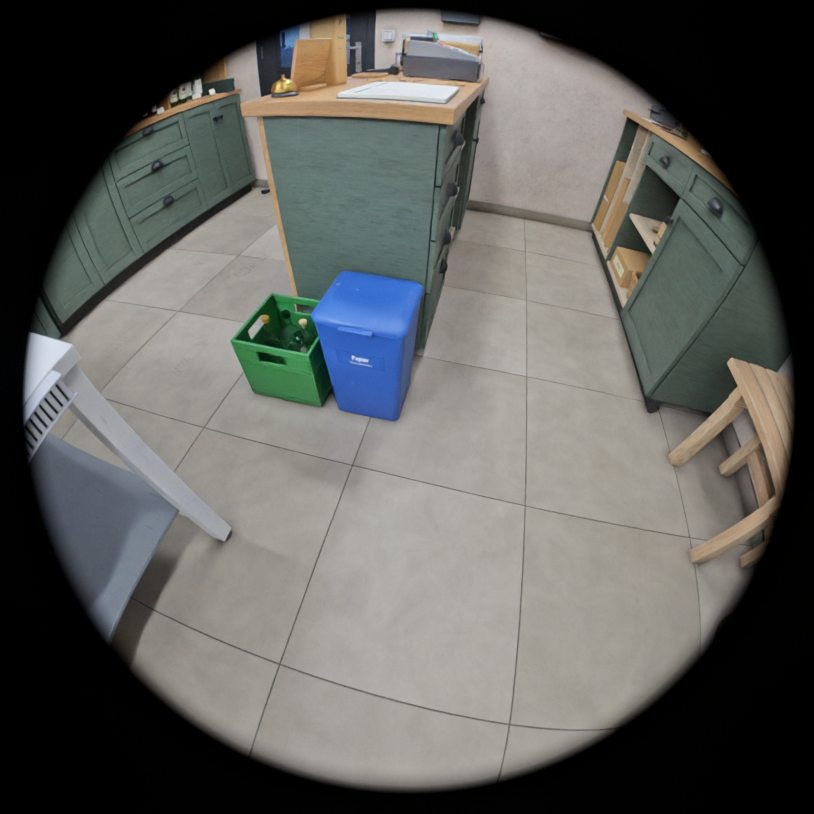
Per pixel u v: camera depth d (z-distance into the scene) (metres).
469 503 1.088
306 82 0.951
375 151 0.888
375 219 1.041
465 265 2.048
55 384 0.385
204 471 1.112
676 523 1.056
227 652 0.787
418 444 1.222
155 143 1.688
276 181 1.008
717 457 1.231
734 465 1.118
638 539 1.022
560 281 1.994
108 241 1.615
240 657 0.783
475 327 1.666
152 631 0.791
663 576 0.945
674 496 1.121
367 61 1.994
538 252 2.220
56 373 0.389
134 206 1.707
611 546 1.008
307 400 1.283
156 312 1.658
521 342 1.610
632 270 1.709
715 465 1.206
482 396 1.382
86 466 0.841
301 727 0.695
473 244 2.236
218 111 2.074
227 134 2.255
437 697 0.755
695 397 1.229
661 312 1.279
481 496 1.107
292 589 0.902
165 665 0.741
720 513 1.076
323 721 0.708
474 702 0.749
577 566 0.969
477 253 2.156
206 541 0.966
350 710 0.729
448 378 1.438
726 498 1.114
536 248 2.256
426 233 1.040
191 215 2.163
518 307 1.793
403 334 0.926
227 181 2.407
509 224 2.490
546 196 2.424
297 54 0.829
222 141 2.223
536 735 0.695
